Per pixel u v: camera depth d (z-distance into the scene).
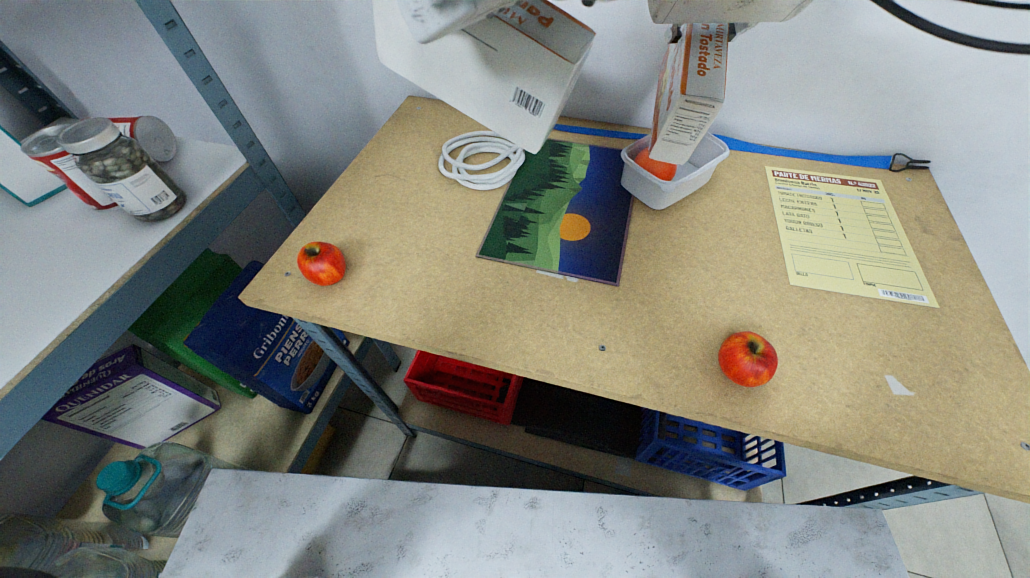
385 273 0.626
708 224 0.678
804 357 0.531
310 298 0.600
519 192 0.729
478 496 0.572
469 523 0.552
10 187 0.605
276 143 1.212
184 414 1.005
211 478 0.590
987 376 0.511
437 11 0.242
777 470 0.889
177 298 0.841
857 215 0.685
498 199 0.723
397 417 1.133
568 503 0.565
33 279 0.546
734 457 1.100
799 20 0.639
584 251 0.643
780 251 0.641
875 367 0.521
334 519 0.557
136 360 0.844
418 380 1.169
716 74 0.483
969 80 0.639
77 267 0.558
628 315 0.574
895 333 0.550
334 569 0.523
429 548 0.535
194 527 0.553
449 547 0.536
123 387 0.853
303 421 1.049
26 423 0.479
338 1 0.815
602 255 0.638
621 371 0.523
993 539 1.118
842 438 0.469
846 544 0.530
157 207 0.592
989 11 0.569
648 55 0.741
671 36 0.521
